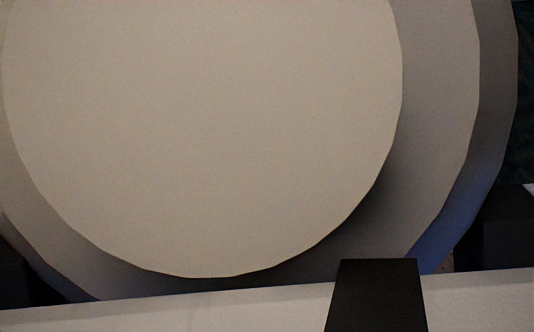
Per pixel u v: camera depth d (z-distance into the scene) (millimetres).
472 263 125
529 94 1644
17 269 113
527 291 73
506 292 73
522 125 1616
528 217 113
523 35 1686
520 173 1580
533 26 1700
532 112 1632
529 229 113
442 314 70
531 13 1709
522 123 1618
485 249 114
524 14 1704
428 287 75
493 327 68
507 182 1566
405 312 64
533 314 69
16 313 78
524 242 113
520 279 76
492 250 114
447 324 69
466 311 71
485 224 112
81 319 74
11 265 113
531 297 72
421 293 69
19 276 113
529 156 1597
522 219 113
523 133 1611
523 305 71
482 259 114
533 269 79
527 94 1643
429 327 69
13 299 114
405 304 66
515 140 1601
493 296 73
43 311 78
